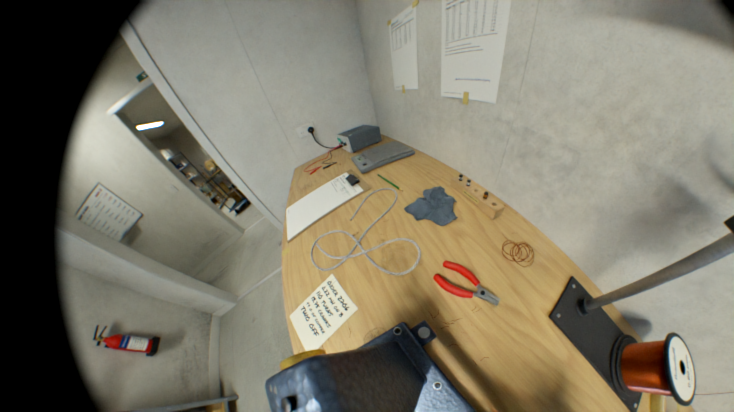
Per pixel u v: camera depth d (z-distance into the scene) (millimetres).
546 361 172
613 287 201
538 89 165
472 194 380
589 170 176
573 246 274
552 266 282
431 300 255
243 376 448
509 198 389
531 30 95
